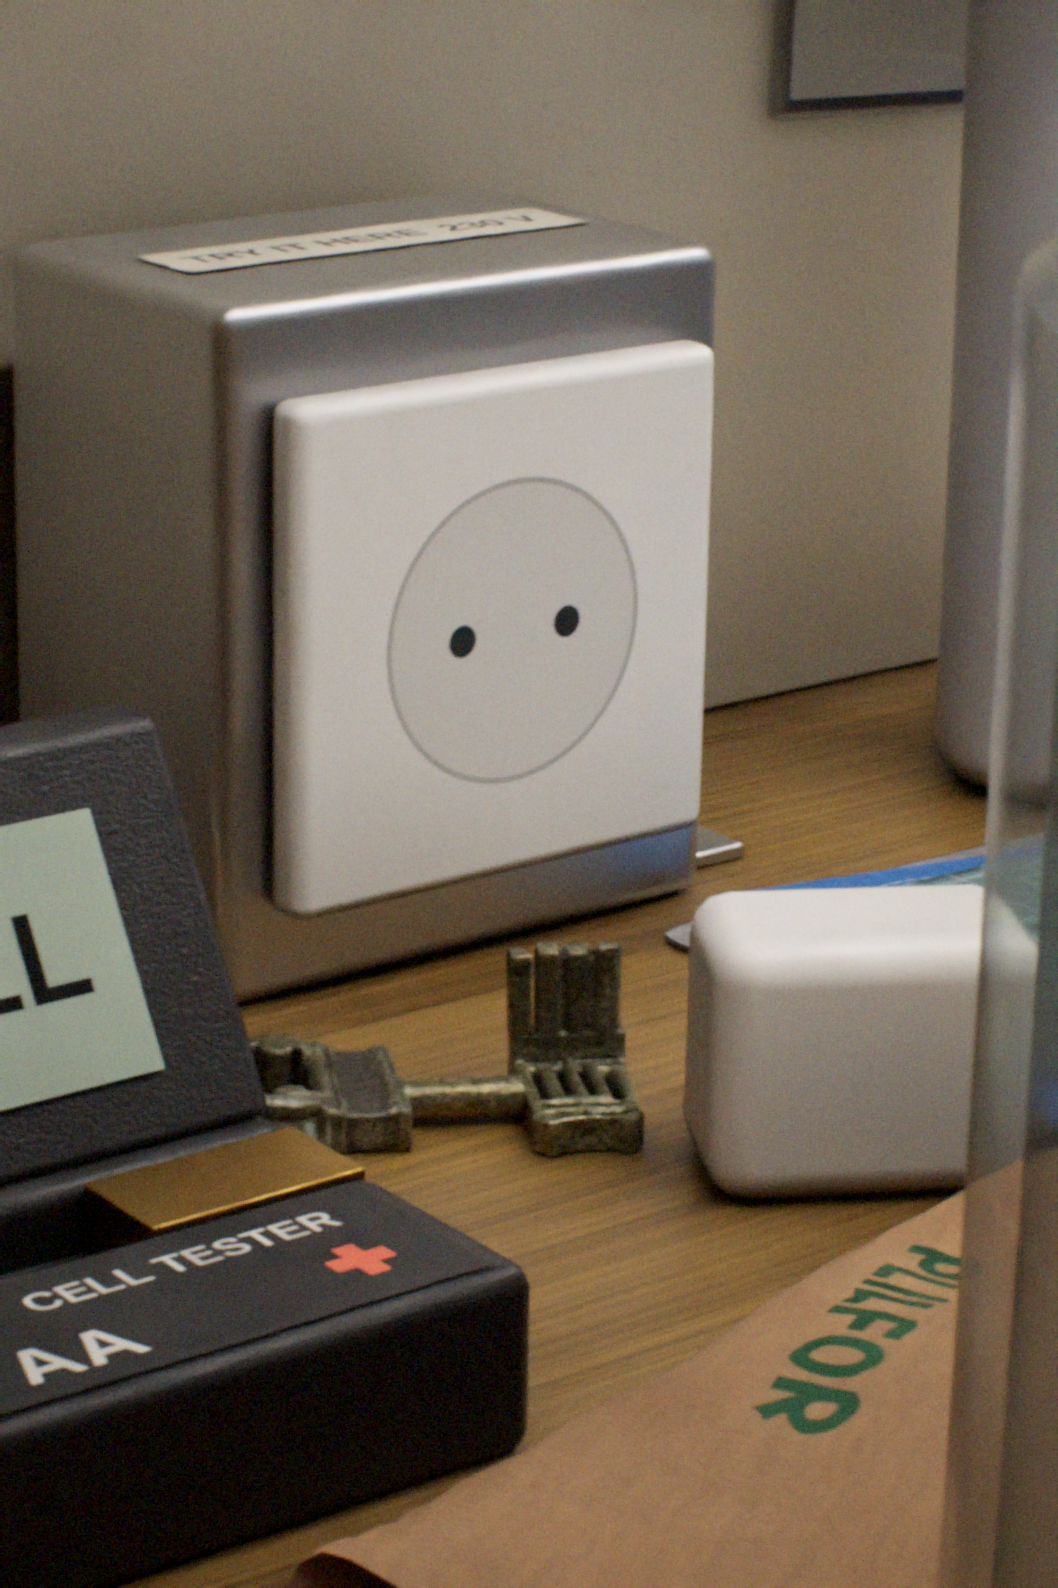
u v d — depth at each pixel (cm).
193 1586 46.6
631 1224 56.6
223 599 61.8
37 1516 45.4
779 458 79.0
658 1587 43.5
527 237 66.0
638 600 65.7
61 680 66.0
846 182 78.2
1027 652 73.0
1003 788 74.2
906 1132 56.9
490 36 71.9
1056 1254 51.2
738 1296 54.4
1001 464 72.4
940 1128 57.0
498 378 62.9
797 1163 56.8
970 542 73.4
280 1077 60.3
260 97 69.2
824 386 79.2
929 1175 57.2
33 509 65.8
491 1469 45.4
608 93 73.9
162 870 53.5
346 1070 60.2
